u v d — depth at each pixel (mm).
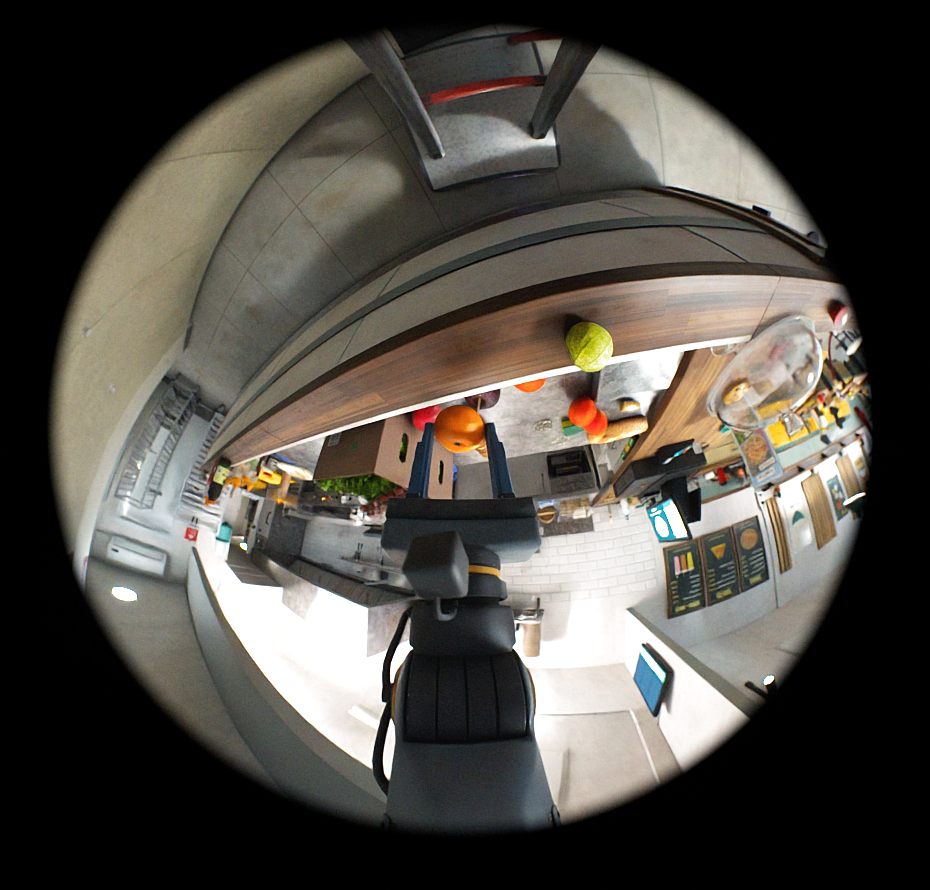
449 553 80
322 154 407
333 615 1407
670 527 742
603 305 192
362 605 1397
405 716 54
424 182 611
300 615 1511
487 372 299
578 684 942
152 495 1050
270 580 1871
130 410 546
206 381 1640
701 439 672
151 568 743
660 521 839
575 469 1788
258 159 260
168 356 855
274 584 1787
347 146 405
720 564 1027
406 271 595
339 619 1368
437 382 319
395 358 278
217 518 1720
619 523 1803
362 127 341
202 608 678
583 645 1321
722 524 1199
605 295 181
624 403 553
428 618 104
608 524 1852
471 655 92
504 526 161
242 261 749
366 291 698
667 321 187
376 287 652
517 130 323
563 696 838
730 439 1196
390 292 493
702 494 1461
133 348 359
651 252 198
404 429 605
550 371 291
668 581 1258
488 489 2033
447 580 75
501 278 297
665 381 395
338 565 2910
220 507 1812
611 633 1272
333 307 884
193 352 1243
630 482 883
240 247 670
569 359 267
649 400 555
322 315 930
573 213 402
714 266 117
